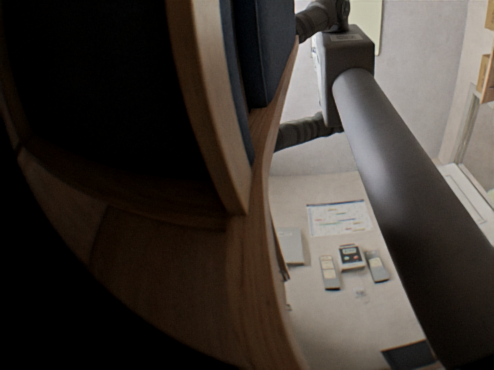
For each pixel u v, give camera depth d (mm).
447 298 171
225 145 156
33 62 131
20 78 120
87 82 160
